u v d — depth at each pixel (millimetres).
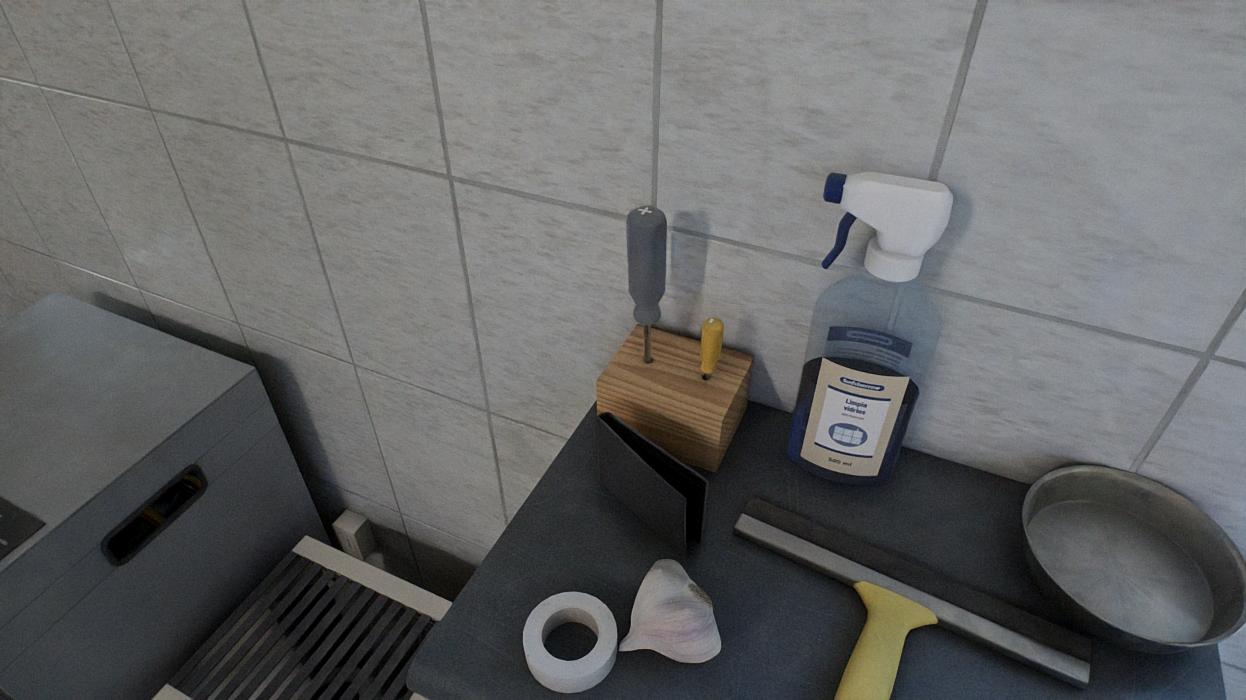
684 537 527
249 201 825
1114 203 453
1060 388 543
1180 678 474
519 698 466
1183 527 538
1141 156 432
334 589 991
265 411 977
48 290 1203
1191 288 463
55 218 1046
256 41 679
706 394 595
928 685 473
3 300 1316
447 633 500
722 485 602
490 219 685
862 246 544
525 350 774
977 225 498
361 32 620
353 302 854
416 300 802
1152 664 482
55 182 986
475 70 595
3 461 813
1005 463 603
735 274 606
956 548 554
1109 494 567
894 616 491
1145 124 421
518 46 566
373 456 1055
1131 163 436
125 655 867
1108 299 489
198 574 942
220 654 917
